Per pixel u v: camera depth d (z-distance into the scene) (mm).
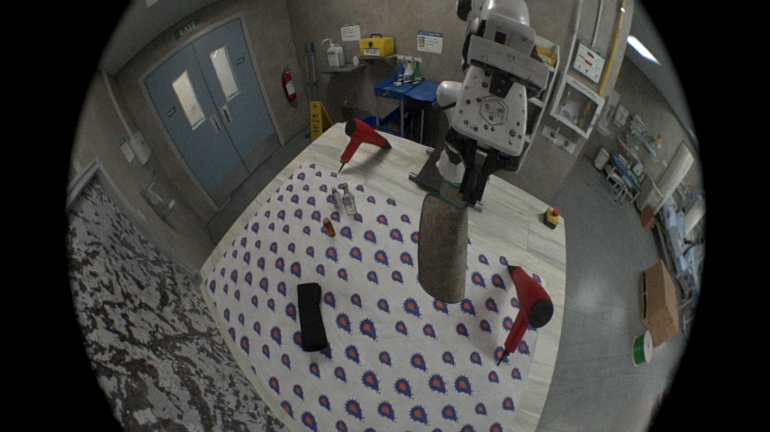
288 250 738
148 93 672
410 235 750
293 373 484
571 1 391
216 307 589
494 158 214
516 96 182
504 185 878
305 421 398
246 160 2376
